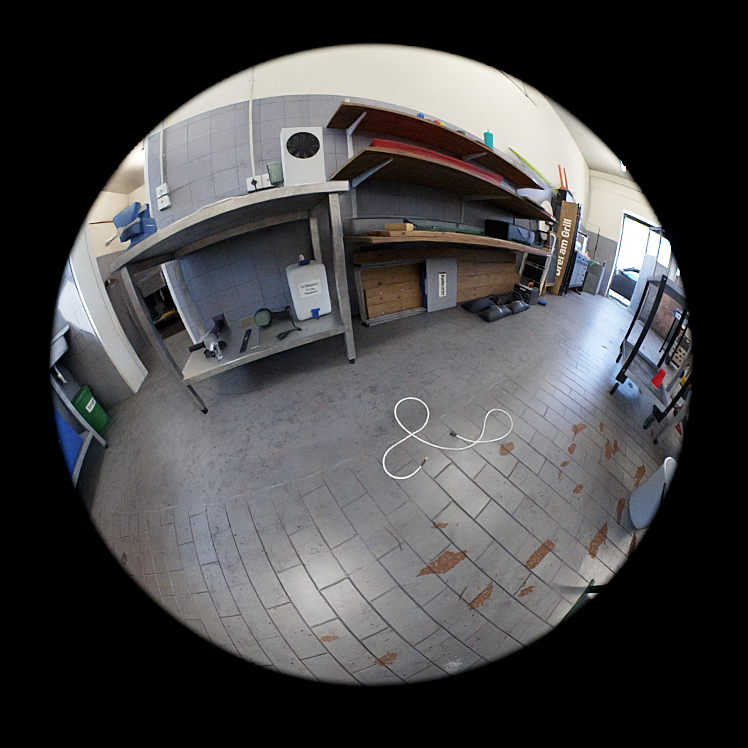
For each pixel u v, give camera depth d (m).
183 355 1.295
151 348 1.539
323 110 0.522
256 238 0.922
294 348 1.225
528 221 1.695
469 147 0.792
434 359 1.065
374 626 0.216
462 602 0.244
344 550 0.411
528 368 0.956
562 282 2.027
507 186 1.290
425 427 0.739
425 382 0.932
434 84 0.440
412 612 0.246
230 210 0.415
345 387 0.935
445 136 0.704
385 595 0.297
